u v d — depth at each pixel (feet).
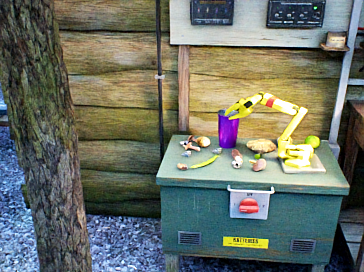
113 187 6.960
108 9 5.628
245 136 6.280
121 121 6.388
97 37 5.835
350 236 5.779
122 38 5.805
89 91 6.204
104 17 5.674
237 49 5.704
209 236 5.264
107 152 6.670
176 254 5.456
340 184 4.727
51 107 3.618
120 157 6.681
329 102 5.902
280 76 5.788
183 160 5.290
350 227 5.979
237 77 5.855
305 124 6.110
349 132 5.836
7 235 6.810
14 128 3.774
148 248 6.508
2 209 7.545
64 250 4.258
